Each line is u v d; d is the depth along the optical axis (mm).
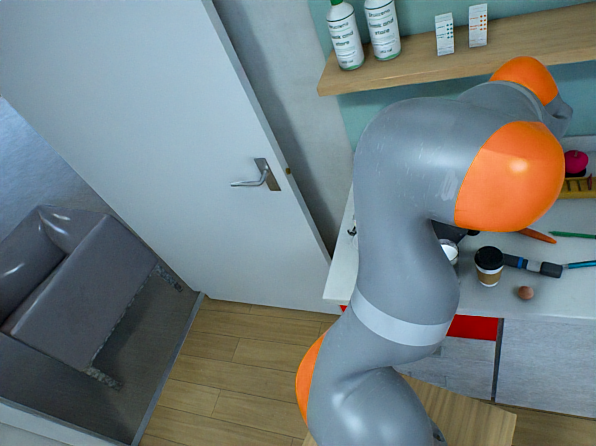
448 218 432
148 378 2199
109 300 2070
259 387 1957
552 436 1465
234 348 2143
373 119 462
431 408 944
